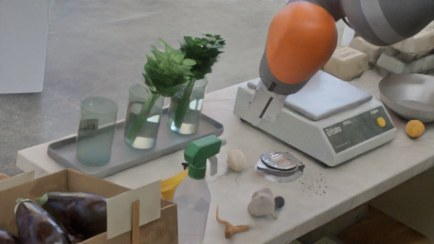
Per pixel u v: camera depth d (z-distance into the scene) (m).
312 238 2.624
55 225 1.540
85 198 1.604
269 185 2.063
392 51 2.724
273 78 1.787
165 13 5.666
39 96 4.359
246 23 5.753
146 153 2.093
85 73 4.679
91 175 1.937
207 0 6.020
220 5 5.975
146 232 1.582
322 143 2.163
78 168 1.946
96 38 5.119
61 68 4.684
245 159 2.096
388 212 2.918
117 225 1.518
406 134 2.431
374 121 2.303
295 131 2.209
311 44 1.679
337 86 2.363
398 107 2.452
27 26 4.186
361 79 2.724
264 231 1.889
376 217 2.893
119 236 1.534
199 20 5.657
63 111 4.263
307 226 1.972
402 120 2.508
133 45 5.119
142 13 5.597
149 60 2.034
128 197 1.522
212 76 4.920
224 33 5.529
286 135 2.231
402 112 2.457
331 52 1.716
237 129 2.288
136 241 1.559
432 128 2.495
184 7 5.822
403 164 2.271
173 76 2.054
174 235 1.639
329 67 2.640
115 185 1.727
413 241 2.802
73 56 4.844
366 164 2.237
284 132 2.233
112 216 1.504
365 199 2.141
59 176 1.800
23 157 2.000
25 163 2.000
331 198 2.058
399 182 2.251
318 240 2.441
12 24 4.151
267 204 1.911
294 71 1.738
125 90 4.579
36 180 1.760
